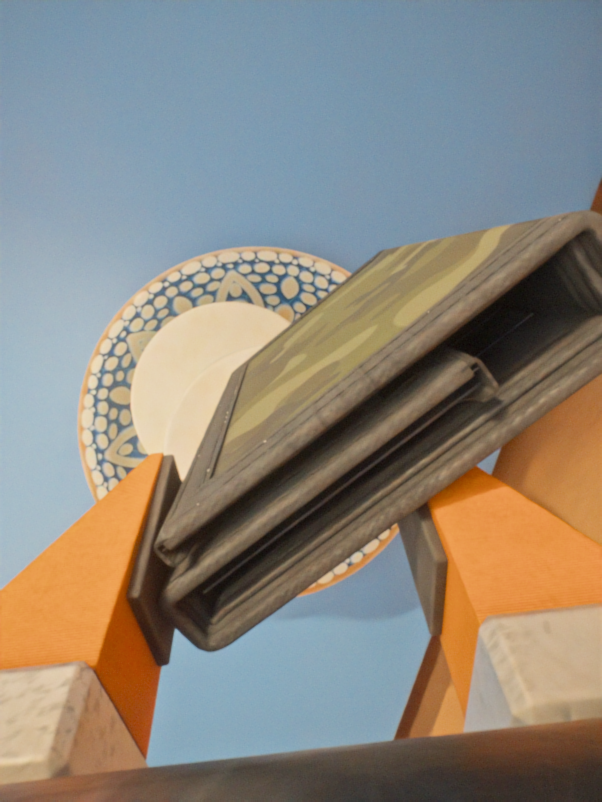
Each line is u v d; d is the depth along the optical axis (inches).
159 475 3.65
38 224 11.81
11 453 11.95
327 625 12.56
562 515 12.54
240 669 12.46
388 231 12.31
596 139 12.54
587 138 12.53
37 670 2.22
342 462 2.83
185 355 10.04
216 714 12.47
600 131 12.54
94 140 11.82
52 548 3.07
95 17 11.73
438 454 3.01
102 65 11.77
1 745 1.97
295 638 12.52
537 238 2.66
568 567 2.56
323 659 12.58
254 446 3.16
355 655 12.63
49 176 11.79
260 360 6.64
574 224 2.57
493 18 12.28
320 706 12.62
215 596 3.46
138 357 11.37
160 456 3.80
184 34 11.86
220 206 12.05
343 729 12.67
